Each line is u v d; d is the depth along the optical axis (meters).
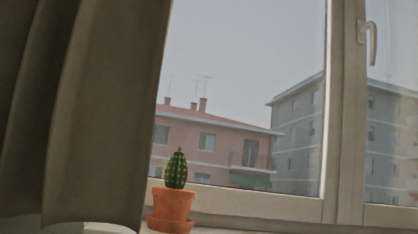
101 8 0.393
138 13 0.483
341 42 0.856
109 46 0.428
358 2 0.898
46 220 0.307
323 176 0.783
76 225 0.490
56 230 0.481
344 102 0.813
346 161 0.785
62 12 0.405
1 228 0.461
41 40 0.342
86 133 0.398
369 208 0.793
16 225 0.467
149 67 0.475
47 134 0.414
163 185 0.681
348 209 0.765
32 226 0.473
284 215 0.734
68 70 0.323
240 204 0.714
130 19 0.467
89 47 0.379
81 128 0.388
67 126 0.338
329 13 0.874
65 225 0.485
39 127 0.392
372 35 0.807
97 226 0.511
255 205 0.722
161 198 0.570
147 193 0.670
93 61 0.396
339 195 0.767
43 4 0.331
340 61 0.844
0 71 0.353
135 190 0.414
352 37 0.855
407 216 0.819
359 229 0.801
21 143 0.333
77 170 0.383
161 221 0.551
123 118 0.456
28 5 0.387
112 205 0.423
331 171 0.782
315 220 0.751
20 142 0.329
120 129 0.451
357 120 0.826
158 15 0.498
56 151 0.314
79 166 0.386
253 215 0.717
